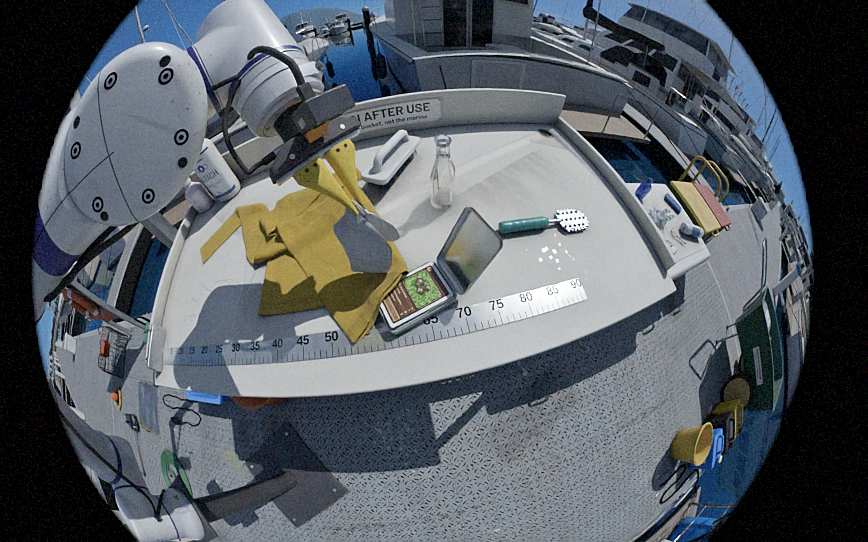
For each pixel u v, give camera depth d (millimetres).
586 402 933
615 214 406
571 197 430
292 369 301
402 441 939
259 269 391
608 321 302
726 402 498
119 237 70
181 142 61
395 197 449
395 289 325
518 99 513
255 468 810
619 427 821
